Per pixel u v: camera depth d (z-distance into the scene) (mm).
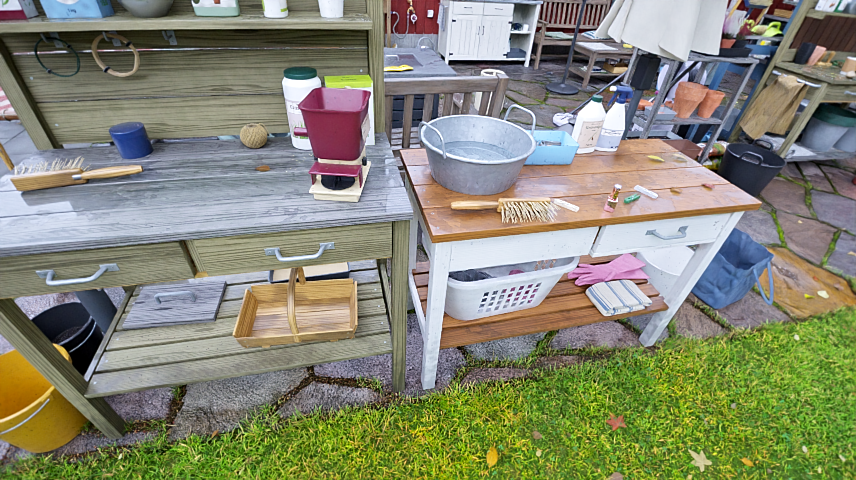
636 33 1646
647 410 1409
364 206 909
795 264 2203
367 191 964
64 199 866
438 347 1299
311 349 1257
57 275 804
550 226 1025
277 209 880
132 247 805
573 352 1610
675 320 1804
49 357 972
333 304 1391
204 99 1103
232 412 1342
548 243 1102
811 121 3140
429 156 1115
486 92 1801
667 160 1388
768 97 2883
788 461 1298
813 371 1605
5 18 804
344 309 1381
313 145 859
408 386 1466
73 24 806
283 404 1380
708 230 1246
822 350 1686
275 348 1265
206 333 1281
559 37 5295
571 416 1388
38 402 1066
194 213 850
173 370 1165
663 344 1675
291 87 1014
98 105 1046
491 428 1352
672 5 1547
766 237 2411
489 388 1465
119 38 935
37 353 943
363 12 1059
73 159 1018
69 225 792
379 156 1122
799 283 2068
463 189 1102
